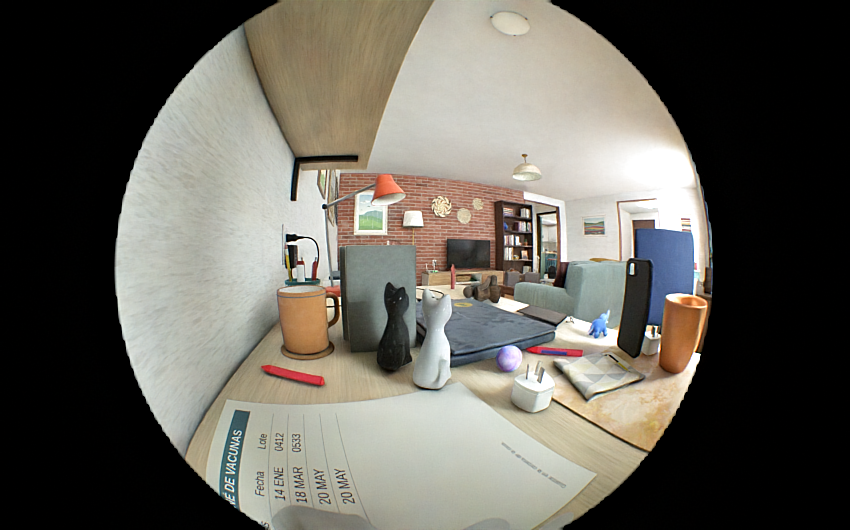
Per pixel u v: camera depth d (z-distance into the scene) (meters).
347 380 0.272
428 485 0.111
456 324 0.433
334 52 0.228
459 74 1.475
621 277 1.730
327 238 0.887
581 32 0.422
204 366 0.176
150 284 0.094
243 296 0.339
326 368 0.298
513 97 1.703
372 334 0.368
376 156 3.541
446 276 4.427
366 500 0.093
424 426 0.187
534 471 0.105
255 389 0.209
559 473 0.092
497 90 1.639
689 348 0.092
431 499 0.096
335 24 0.159
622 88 0.796
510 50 1.022
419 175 4.641
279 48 0.173
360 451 0.148
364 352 0.364
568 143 2.397
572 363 0.261
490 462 0.130
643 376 0.159
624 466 0.051
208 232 0.217
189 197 0.159
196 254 0.189
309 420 0.178
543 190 5.045
